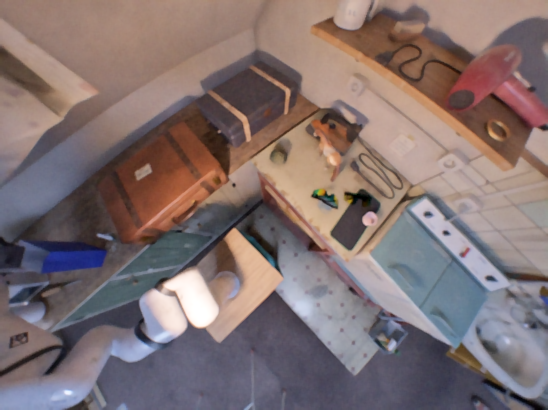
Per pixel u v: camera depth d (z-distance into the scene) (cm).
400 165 70.8
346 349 122.5
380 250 61.6
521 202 41.3
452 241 59.0
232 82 72.3
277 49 77.8
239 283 68.4
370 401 110.7
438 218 60.0
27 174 55.7
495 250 56.1
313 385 115.3
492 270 53.4
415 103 49.5
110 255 64.9
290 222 149.9
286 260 144.0
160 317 35.9
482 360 54.4
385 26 37.6
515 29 25.8
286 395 113.4
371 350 121.6
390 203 68.9
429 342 121.8
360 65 54.8
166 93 75.3
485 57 24.3
